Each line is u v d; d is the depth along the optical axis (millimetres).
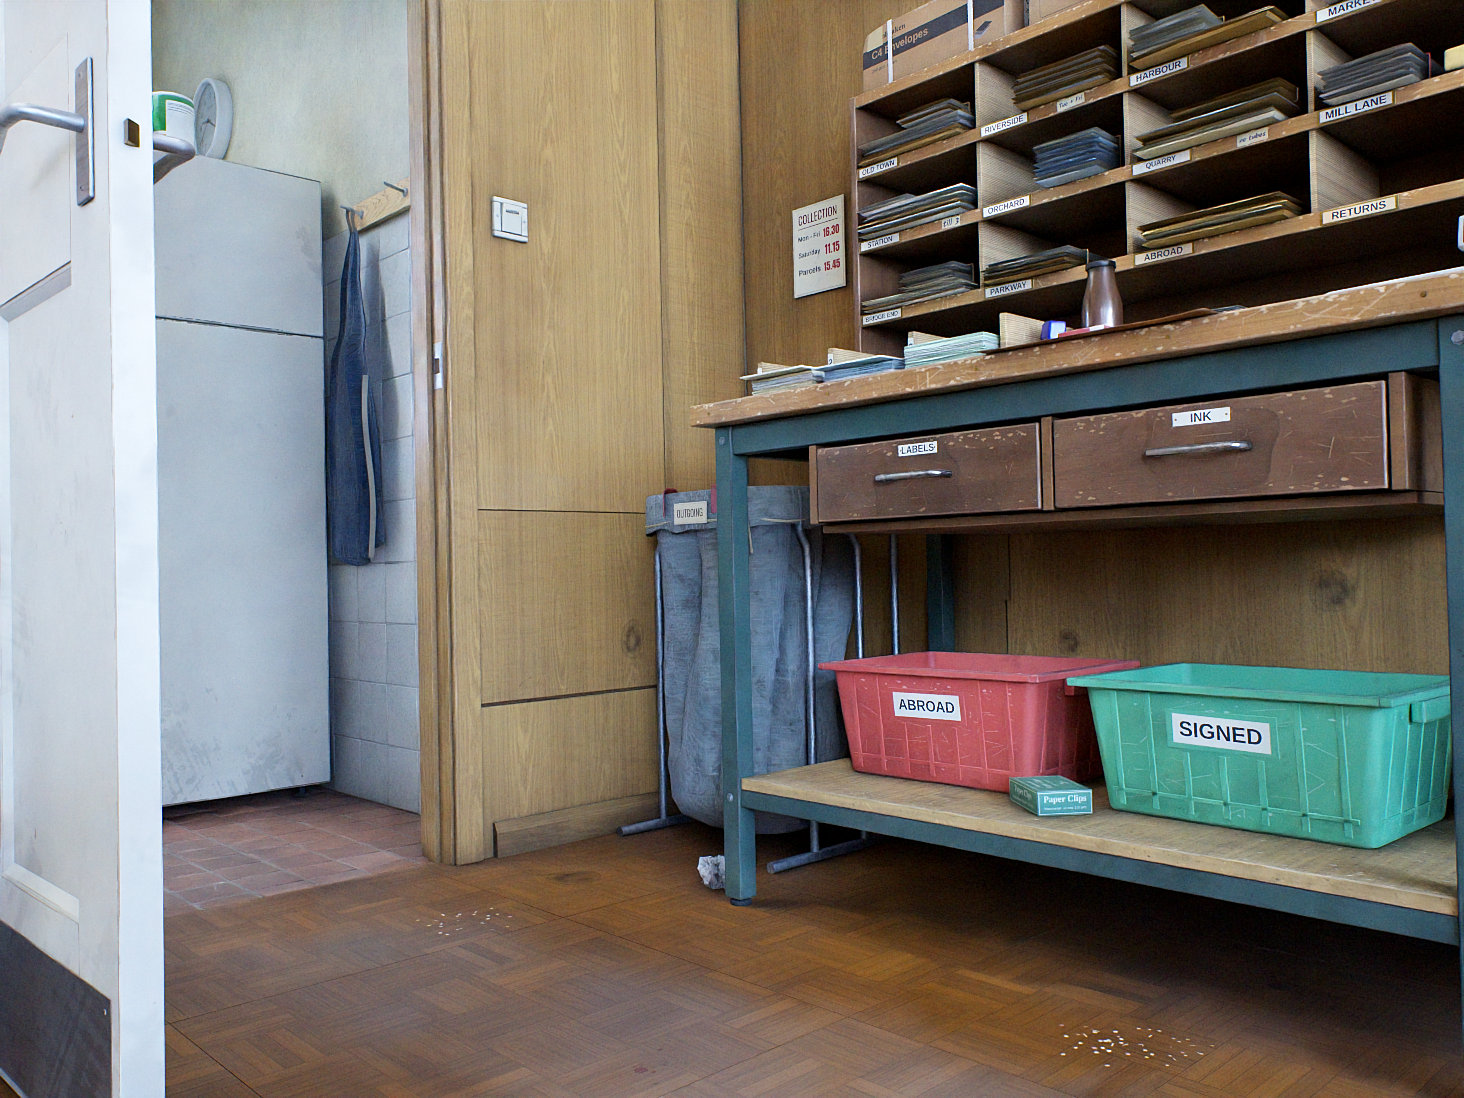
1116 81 1875
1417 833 1492
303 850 2477
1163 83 1859
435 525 2357
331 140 3153
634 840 2497
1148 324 1403
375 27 2964
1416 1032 1410
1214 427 1392
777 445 1923
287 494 3031
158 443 2818
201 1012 1561
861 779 1951
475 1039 1449
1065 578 2266
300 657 3042
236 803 3016
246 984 1665
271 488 3003
